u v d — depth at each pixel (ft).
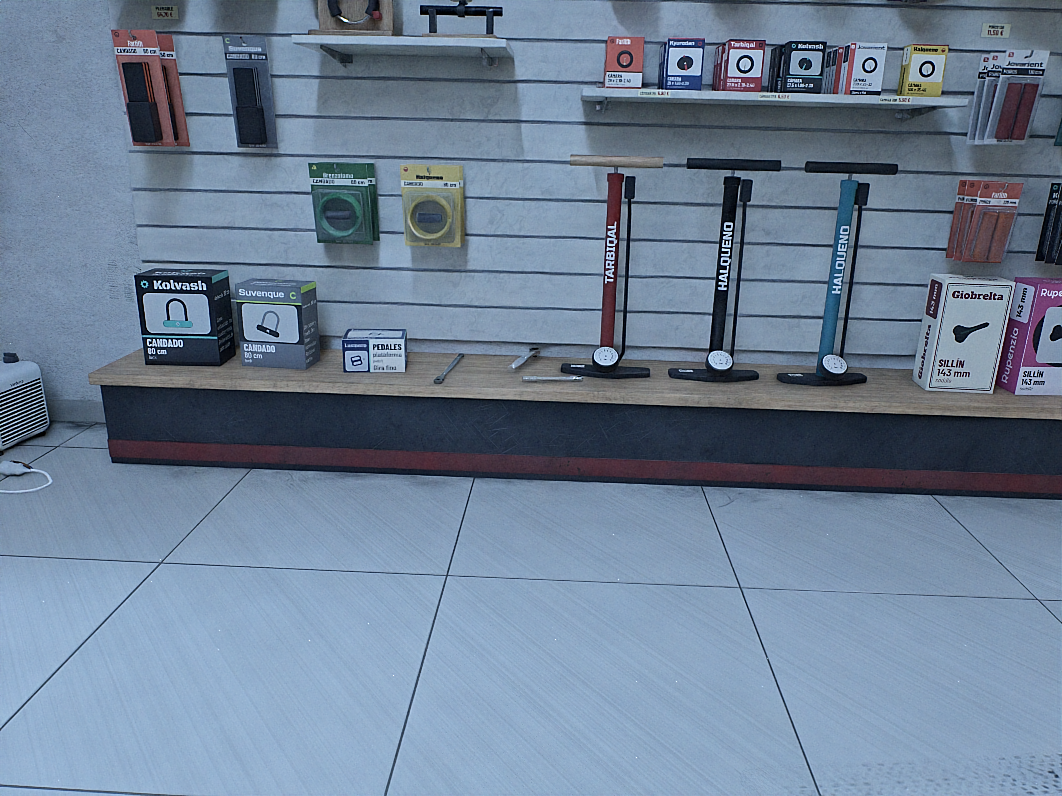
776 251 7.117
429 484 6.721
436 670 4.368
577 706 4.115
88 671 4.279
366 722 3.962
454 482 6.773
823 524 6.182
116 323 7.635
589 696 4.192
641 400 6.492
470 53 6.458
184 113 6.755
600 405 6.623
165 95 6.432
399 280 7.336
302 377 6.663
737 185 6.423
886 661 4.536
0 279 7.547
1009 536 6.059
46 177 7.233
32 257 7.468
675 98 6.132
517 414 6.677
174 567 5.336
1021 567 5.607
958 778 3.693
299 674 4.304
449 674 4.338
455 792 3.550
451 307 7.397
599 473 6.801
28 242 7.425
